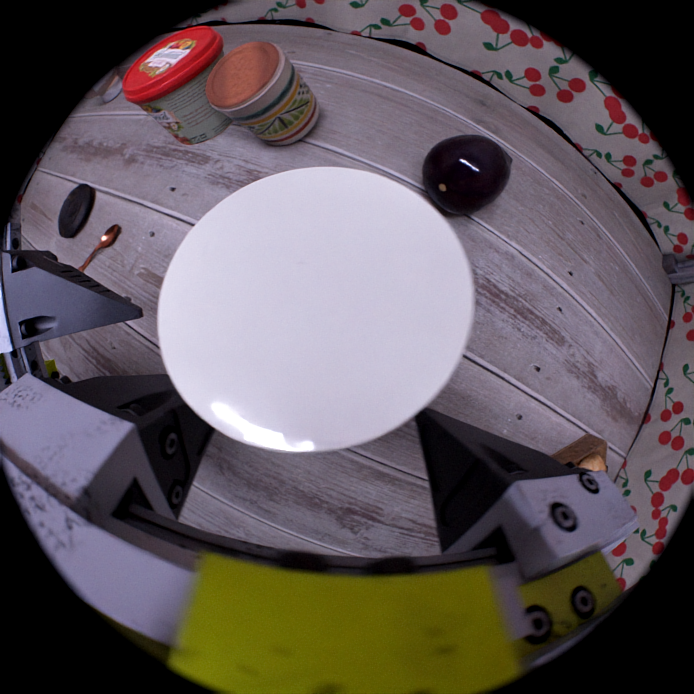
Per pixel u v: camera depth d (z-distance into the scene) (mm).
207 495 244
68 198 191
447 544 60
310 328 51
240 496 245
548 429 252
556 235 236
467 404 245
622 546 187
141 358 231
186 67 107
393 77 215
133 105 199
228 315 52
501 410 247
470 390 244
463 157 160
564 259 238
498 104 220
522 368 245
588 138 198
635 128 123
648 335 251
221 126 206
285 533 250
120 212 216
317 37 203
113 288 224
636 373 254
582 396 251
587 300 243
